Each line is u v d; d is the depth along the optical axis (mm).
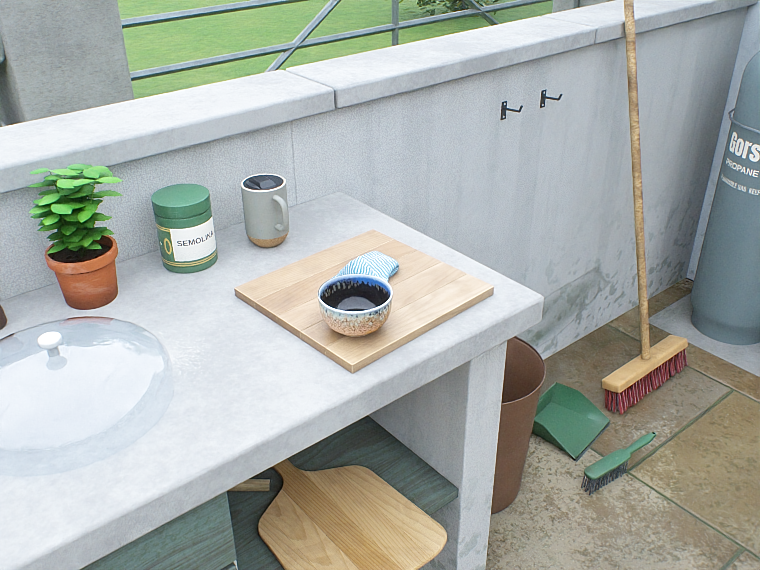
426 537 1455
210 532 1102
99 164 1356
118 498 954
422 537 1455
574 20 2182
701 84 2649
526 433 1983
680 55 2489
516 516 2089
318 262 1439
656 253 2937
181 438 1048
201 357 1211
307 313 1286
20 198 1321
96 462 1009
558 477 2214
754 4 2628
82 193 1248
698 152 2831
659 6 2347
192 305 1345
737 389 2558
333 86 1638
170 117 1458
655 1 2416
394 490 1559
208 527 1095
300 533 1465
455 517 1628
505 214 2226
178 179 1501
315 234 1580
